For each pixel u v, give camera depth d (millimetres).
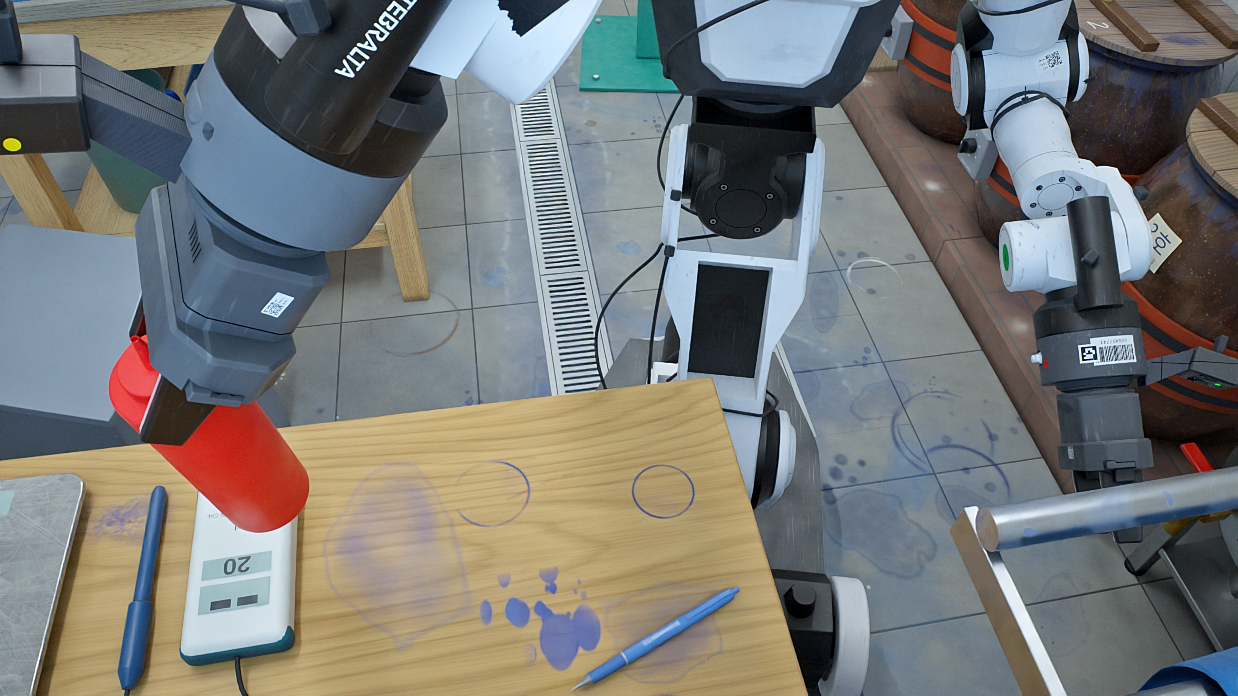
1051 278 757
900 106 2467
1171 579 1610
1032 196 837
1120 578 1609
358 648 621
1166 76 1602
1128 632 1539
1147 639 1530
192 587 618
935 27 2093
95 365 1264
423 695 600
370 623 633
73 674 599
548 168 2374
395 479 715
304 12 253
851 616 1340
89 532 673
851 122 2551
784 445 1039
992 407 1872
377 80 276
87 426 1226
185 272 349
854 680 1325
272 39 296
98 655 609
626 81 2646
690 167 970
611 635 633
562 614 643
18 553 639
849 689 1334
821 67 785
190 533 676
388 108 314
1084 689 1469
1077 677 1483
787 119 887
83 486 681
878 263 2162
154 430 392
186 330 347
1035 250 761
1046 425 1761
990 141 1822
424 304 2025
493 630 633
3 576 627
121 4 1373
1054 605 1571
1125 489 433
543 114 2542
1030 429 1819
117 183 1784
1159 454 1690
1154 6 1684
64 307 1339
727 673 617
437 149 2417
